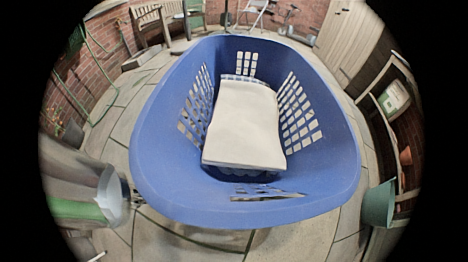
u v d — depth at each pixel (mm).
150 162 114
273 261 218
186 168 206
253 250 245
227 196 135
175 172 157
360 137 465
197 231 269
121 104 489
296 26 1349
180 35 1282
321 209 78
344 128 142
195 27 1582
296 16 1082
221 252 240
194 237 258
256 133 320
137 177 85
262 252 239
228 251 244
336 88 701
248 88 387
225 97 379
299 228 272
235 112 350
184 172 186
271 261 218
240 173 303
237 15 1415
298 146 406
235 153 278
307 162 242
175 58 719
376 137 505
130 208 88
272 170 266
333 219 267
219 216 79
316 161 212
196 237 259
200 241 254
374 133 525
